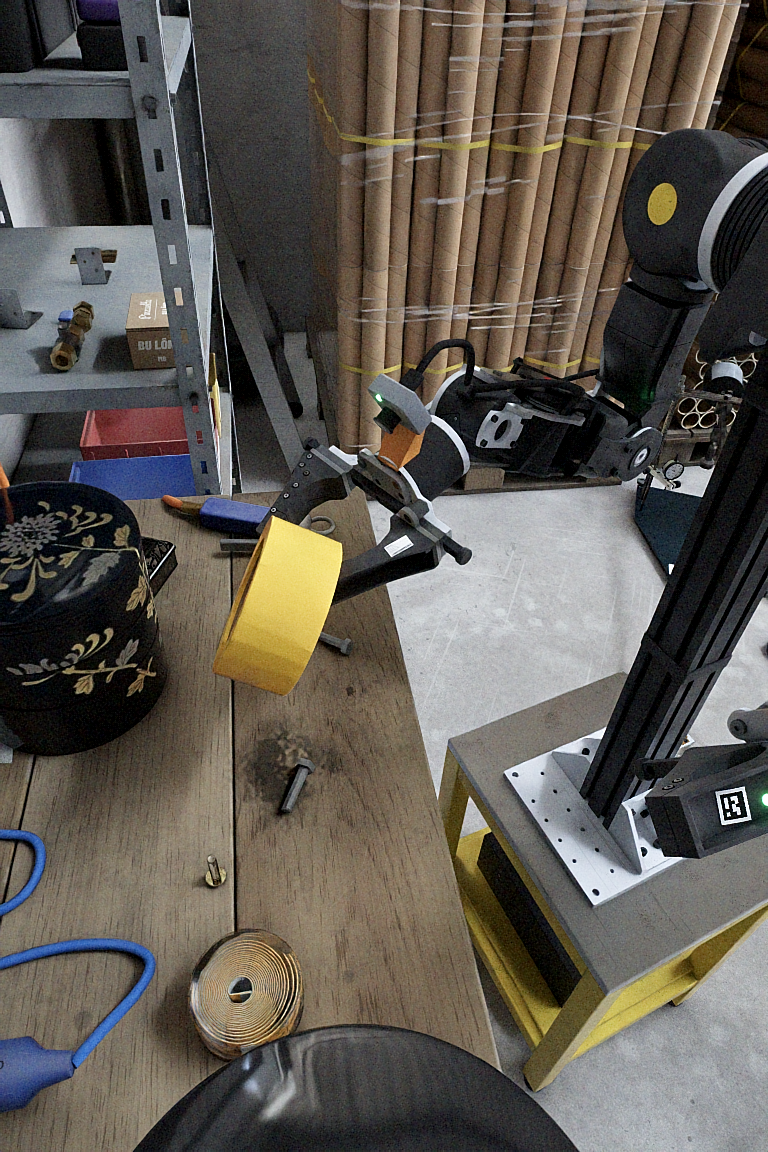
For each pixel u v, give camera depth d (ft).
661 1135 3.533
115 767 1.790
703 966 3.585
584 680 5.674
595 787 3.017
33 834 1.633
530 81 5.138
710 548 2.100
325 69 5.890
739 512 1.971
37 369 3.214
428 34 4.929
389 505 1.776
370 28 4.794
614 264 6.222
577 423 1.917
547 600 6.327
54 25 2.890
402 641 5.903
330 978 1.454
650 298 2.023
